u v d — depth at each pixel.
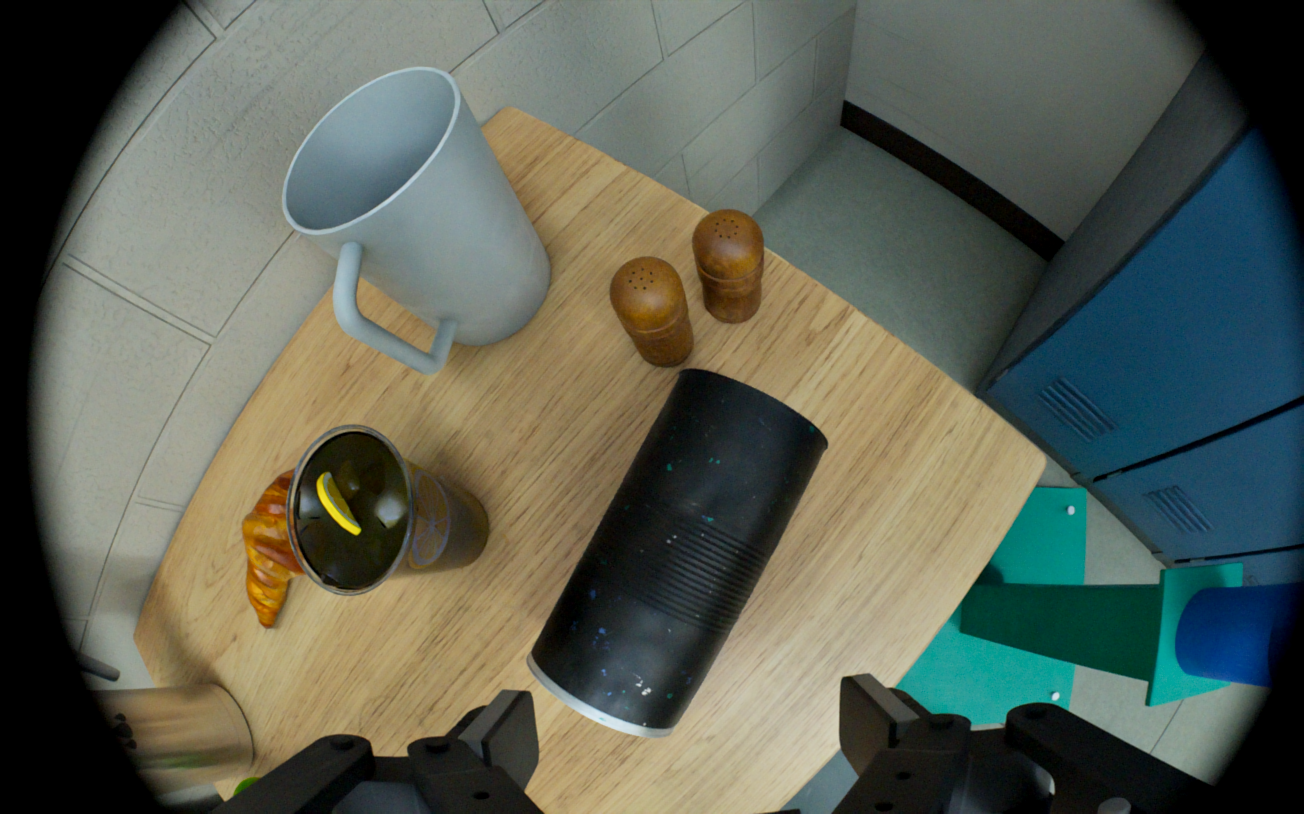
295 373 0.474
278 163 0.365
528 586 0.400
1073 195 0.955
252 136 0.326
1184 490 0.712
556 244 0.468
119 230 0.260
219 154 0.308
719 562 0.300
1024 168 1.008
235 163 0.327
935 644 0.999
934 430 0.393
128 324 0.310
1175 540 0.828
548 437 0.426
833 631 0.368
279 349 0.491
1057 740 0.069
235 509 0.448
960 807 0.079
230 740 0.355
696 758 0.355
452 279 0.345
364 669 0.396
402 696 0.387
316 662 0.401
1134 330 0.592
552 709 0.375
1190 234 0.409
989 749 0.082
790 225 1.270
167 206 0.292
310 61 0.323
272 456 0.455
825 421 0.405
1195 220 0.391
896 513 0.383
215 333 0.407
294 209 0.280
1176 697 0.354
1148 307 0.542
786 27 0.829
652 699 0.287
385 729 0.381
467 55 0.449
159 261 0.312
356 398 0.457
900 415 0.399
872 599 0.370
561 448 0.423
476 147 0.297
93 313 0.271
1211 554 0.742
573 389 0.433
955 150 1.125
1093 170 0.858
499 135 0.512
